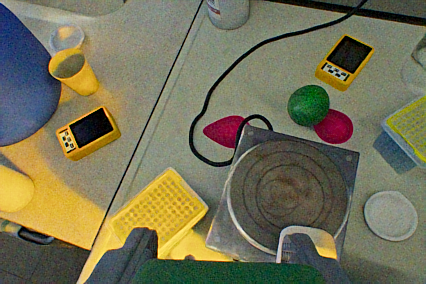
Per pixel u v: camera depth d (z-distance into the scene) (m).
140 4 0.765
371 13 0.684
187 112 0.639
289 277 0.050
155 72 0.685
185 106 0.645
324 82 0.634
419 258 0.497
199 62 0.683
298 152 0.448
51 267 1.434
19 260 1.461
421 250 0.501
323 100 0.533
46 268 1.435
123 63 0.703
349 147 0.578
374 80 0.625
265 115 0.619
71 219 0.578
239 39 0.696
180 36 0.716
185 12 0.742
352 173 0.463
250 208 0.424
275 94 0.635
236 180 0.441
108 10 1.045
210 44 0.699
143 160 0.609
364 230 0.521
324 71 0.612
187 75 0.674
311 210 0.416
